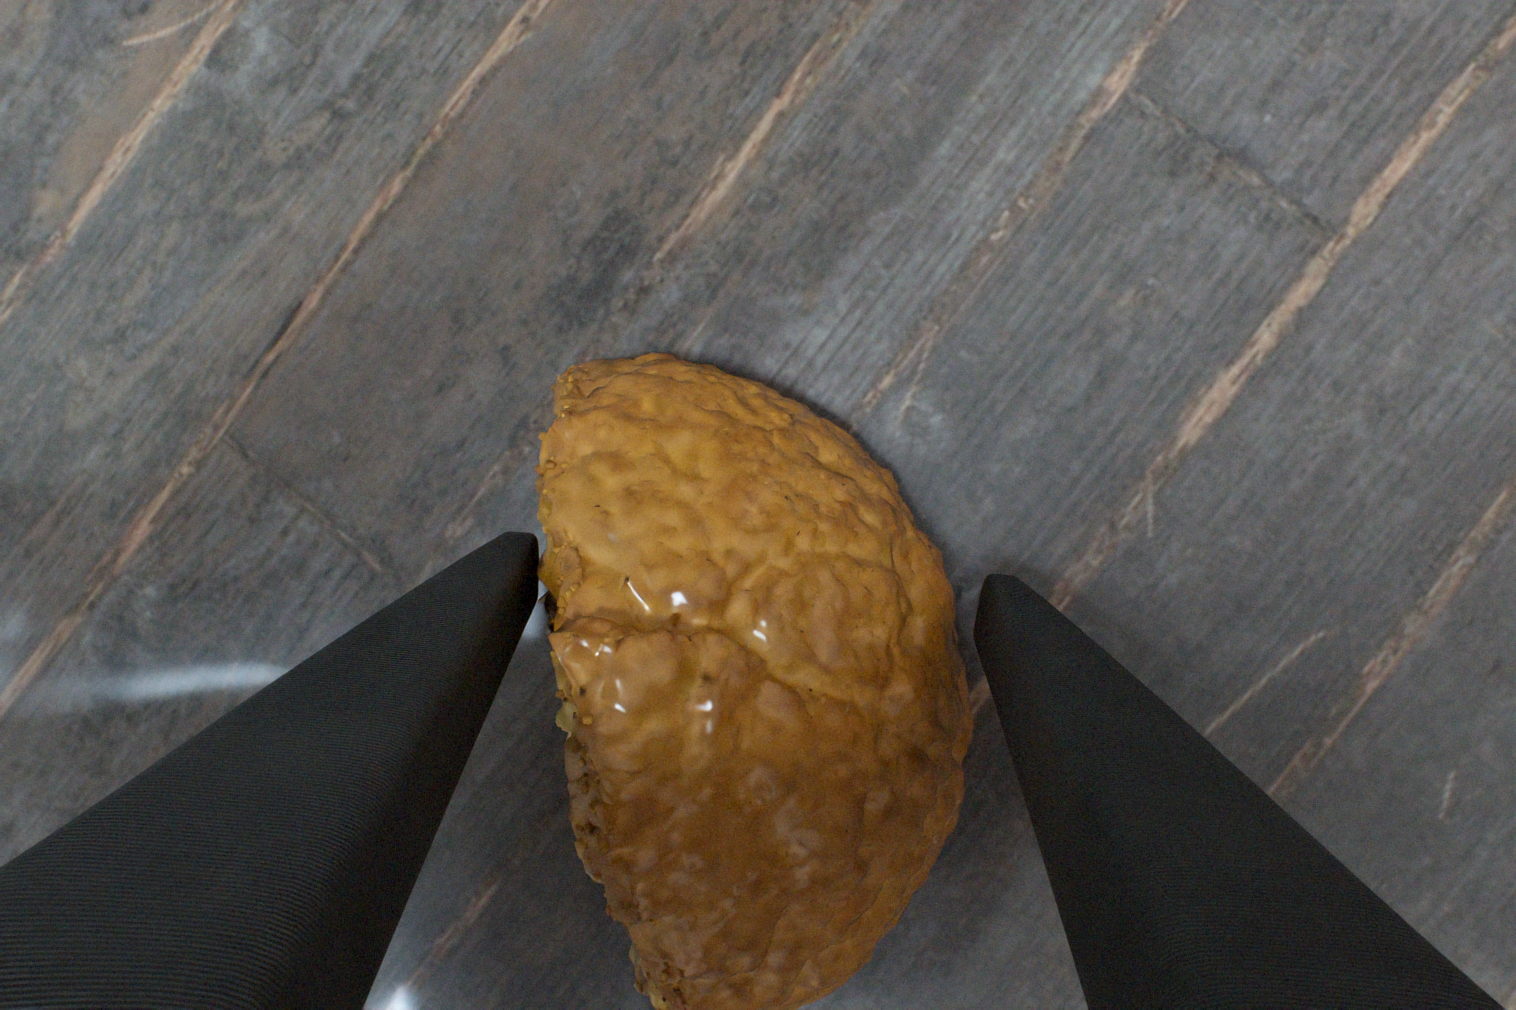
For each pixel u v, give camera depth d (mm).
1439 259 136
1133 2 141
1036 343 141
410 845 82
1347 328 137
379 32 150
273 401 150
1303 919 71
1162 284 139
